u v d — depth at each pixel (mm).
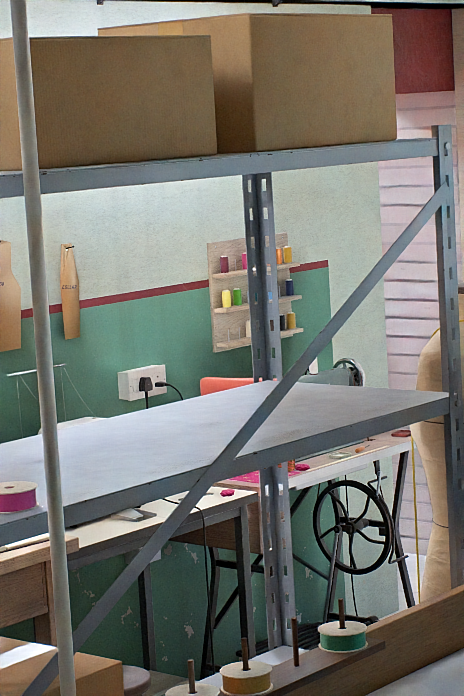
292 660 2515
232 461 2469
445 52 6782
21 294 4986
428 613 2754
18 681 2337
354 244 6182
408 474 7238
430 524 7201
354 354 6209
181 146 2466
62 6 5064
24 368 5006
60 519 2105
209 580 5659
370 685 2643
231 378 5373
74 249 5139
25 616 4136
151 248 5389
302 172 5942
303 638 5735
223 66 2578
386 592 6417
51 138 2293
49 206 5056
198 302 5564
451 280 2868
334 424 2684
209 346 5613
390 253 2731
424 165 6994
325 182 6041
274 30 2585
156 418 2832
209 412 2860
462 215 6898
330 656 2523
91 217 5187
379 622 2677
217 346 5617
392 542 5702
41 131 2281
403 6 6412
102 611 2275
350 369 5808
